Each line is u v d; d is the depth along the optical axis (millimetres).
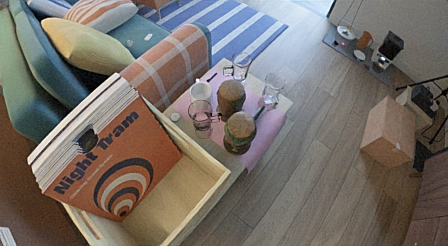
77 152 358
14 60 530
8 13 783
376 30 1525
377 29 1511
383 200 1003
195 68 859
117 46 736
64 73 526
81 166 372
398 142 945
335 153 1159
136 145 482
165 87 761
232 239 932
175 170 649
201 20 1722
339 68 1507
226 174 429
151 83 684
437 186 718
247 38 1612
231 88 624
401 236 878
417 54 1337
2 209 414
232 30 1659
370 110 1293
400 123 1005
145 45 965
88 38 582
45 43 509
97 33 670
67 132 372
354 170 1104
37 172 328
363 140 1174
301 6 1932
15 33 670
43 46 486
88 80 856
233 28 1673
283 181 1080
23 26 525
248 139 573
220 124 741
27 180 683
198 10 1803
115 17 962
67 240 633
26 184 655
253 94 808
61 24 596
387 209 973
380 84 1453
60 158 349
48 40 568
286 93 1363
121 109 408
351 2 1523
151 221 567
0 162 562
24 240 415
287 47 1589
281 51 1561
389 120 1016
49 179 325
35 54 440
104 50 647
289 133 1221
